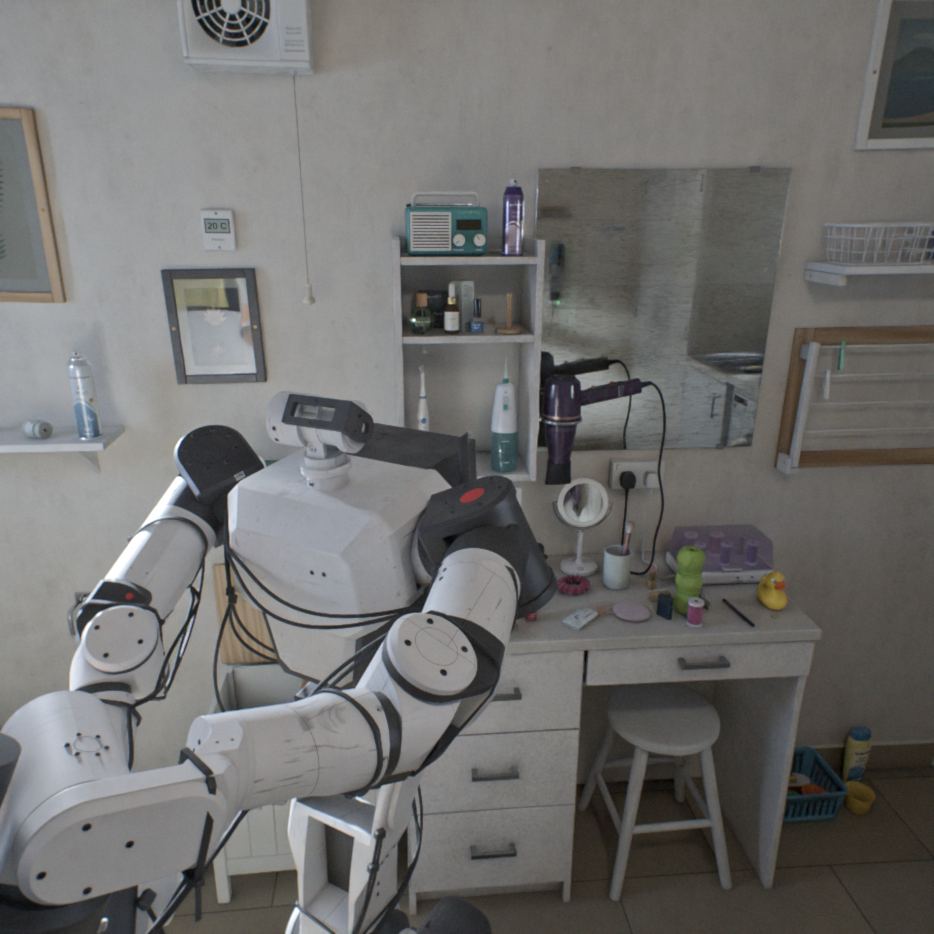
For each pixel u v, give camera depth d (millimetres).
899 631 2316
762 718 2020
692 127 1786
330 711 554
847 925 1954
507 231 1653
